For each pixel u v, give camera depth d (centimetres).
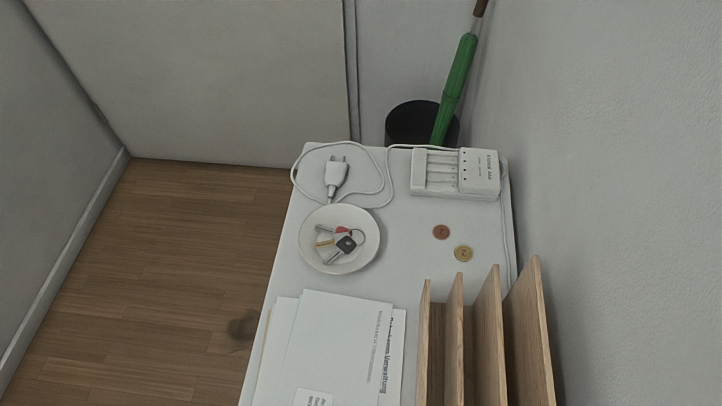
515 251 57.3
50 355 130.5
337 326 51.4
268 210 159.1
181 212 159.5
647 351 28.4
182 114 150.3
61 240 143.6
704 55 25.4
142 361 129.0
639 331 29.6
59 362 129.2
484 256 56.9
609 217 35.3
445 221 60.1
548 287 47.7
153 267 146.8
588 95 41.4
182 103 145.8
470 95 120.7
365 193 62.7
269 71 130.2
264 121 148.4
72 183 146.4
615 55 36.5
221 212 159.1
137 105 149.1
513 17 75.7
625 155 33.5
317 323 51.6
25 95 125.1
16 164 124.1
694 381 23.8
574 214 42.4
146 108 149.8
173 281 143.7
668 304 26.7
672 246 26.8
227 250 150.0
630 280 31.3
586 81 42.1
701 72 25.5
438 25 114.3
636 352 29.7
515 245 62.5
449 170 62.7
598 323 35.5
